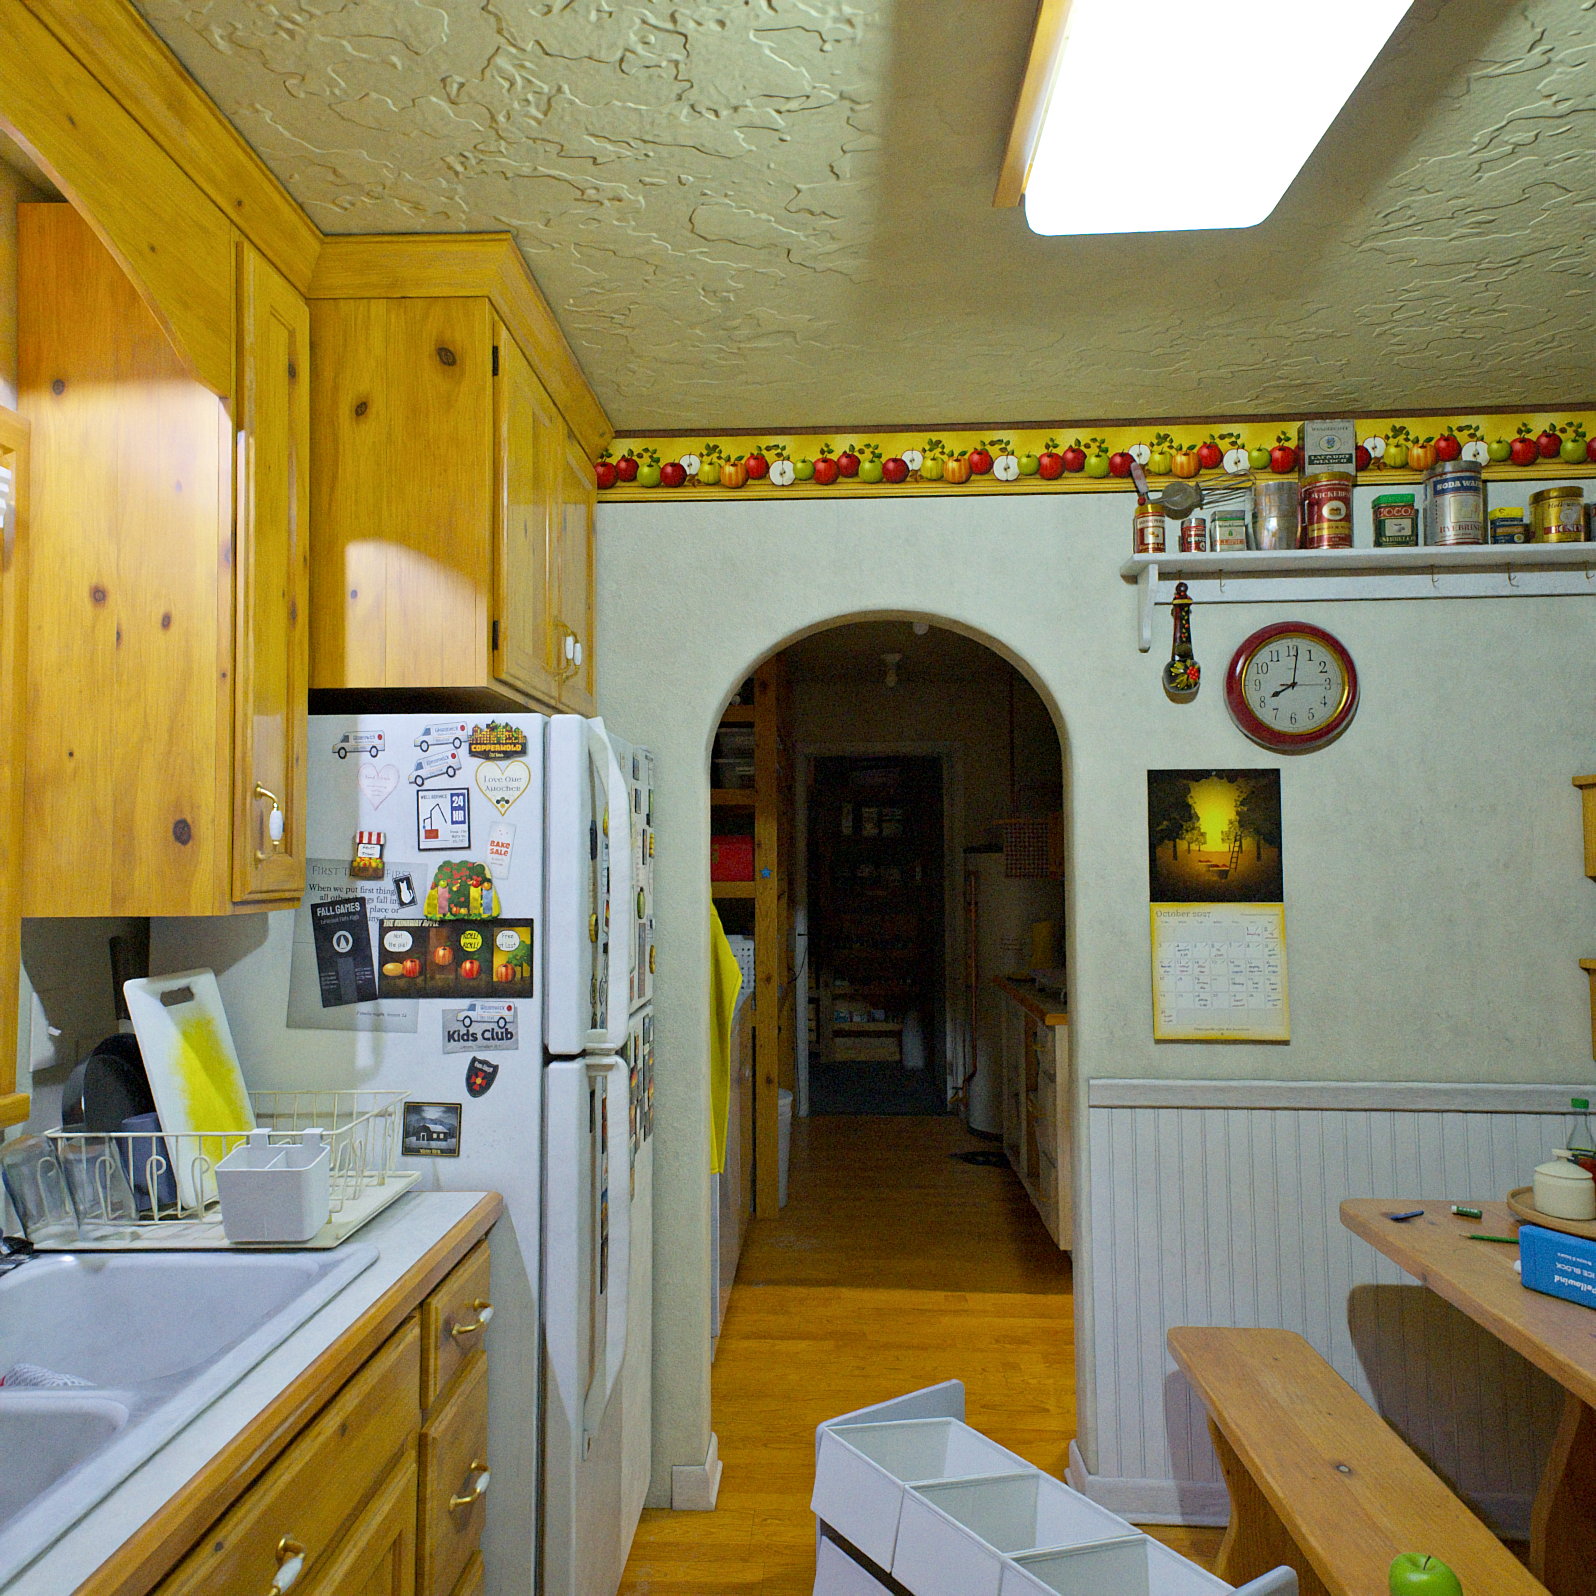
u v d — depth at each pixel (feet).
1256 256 6.562
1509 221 6.273
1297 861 8.760
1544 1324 5.893
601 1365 6.442
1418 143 5.577
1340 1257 8.606
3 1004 5.481
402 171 5.715
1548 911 8.668
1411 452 8.854
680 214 6.076
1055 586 8.928
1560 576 8.708
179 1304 5.139
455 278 6.361
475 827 6.411
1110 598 8.906
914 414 8.789
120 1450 3.513
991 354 7.763
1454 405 8.773
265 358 5.853
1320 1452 6.604
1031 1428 9.923
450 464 6.377
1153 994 8.717
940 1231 15.030
